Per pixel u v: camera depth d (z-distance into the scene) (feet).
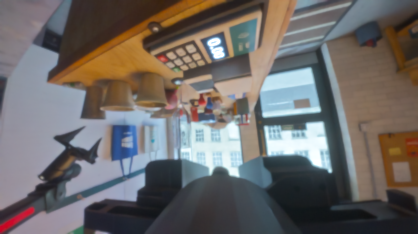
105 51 0.686
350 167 4.091
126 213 0.211
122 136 4.184
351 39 4.323
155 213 0.203
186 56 0.663
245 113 1.989
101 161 3.604
